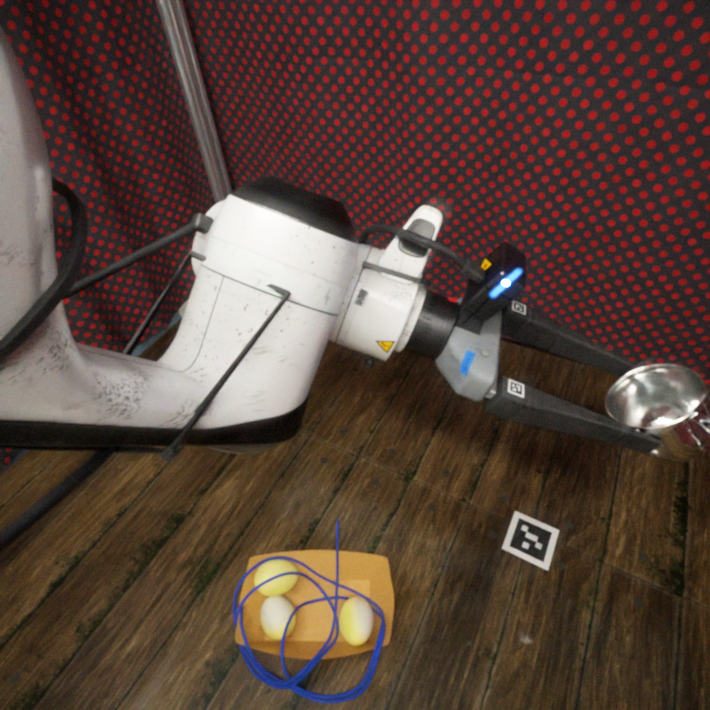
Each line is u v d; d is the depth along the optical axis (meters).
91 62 0.719
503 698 0.518
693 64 0.528
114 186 0.812
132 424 0.212
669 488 0.677
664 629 0.555
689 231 0.635
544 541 0.635
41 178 0.128
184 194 0.932
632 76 0.567
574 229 0.720
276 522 0.678
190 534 0.673
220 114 0.909
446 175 0.759
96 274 0.318
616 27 0.544
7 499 0.732
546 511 0.664
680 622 0.559
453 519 0.664
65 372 0.167
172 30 0.783
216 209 0.365
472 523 0.659
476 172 0.741
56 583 0.636
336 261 0.286
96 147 0.763
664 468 0.699
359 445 0.761
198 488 0.724
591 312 0.794
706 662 0.530
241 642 0.537
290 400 0.301
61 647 0.581
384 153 0.791
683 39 0.521
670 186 0.612
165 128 0.850
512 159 0.695
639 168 0.623
